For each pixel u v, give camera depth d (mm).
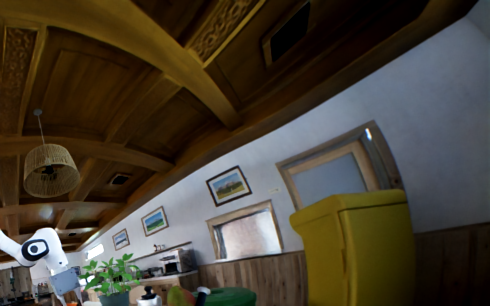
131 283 3516
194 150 1488
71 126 1315
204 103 484
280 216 792
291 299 864
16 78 416
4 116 846
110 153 1716
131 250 4208
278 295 1097
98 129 1401
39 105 915
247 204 1269
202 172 1753
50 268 666
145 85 542
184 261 2443
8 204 2576
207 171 1658
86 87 715
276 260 1059
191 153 1568
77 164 2118
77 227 4731
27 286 3490
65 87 702
